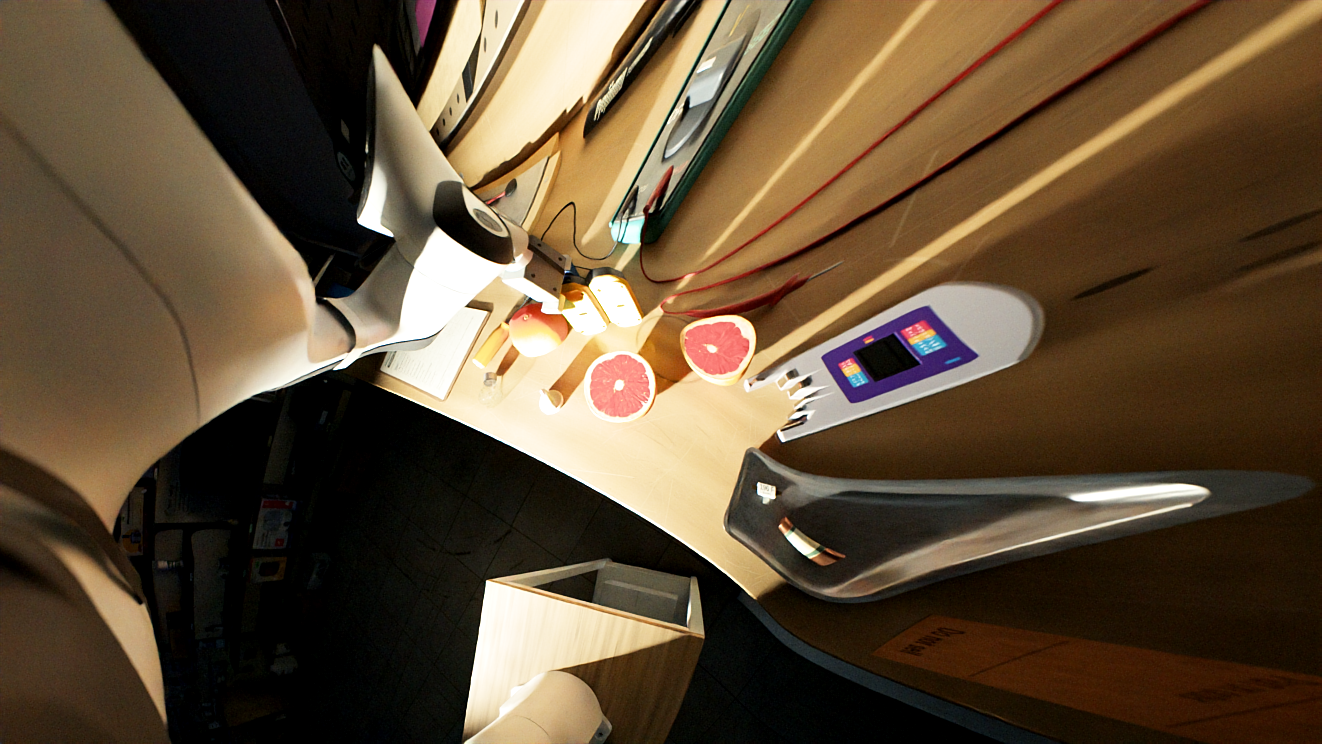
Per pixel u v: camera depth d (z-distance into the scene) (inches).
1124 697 8.44
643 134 14.06
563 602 19.96
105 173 2.17
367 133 6.33
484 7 15.38
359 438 95.19
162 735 2.32
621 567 45.06
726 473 13.77
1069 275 8.70
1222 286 8.24
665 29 13.78
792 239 10.71
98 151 2.17
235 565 85.92
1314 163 8.22
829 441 9.86
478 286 9.10
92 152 2.15
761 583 12.45
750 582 13.01
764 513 12.08
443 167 6.95
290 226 41.37
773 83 11.72
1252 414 8.06
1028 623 8.64
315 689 121.13
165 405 3.21
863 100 10.56
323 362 8.45
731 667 36.88
